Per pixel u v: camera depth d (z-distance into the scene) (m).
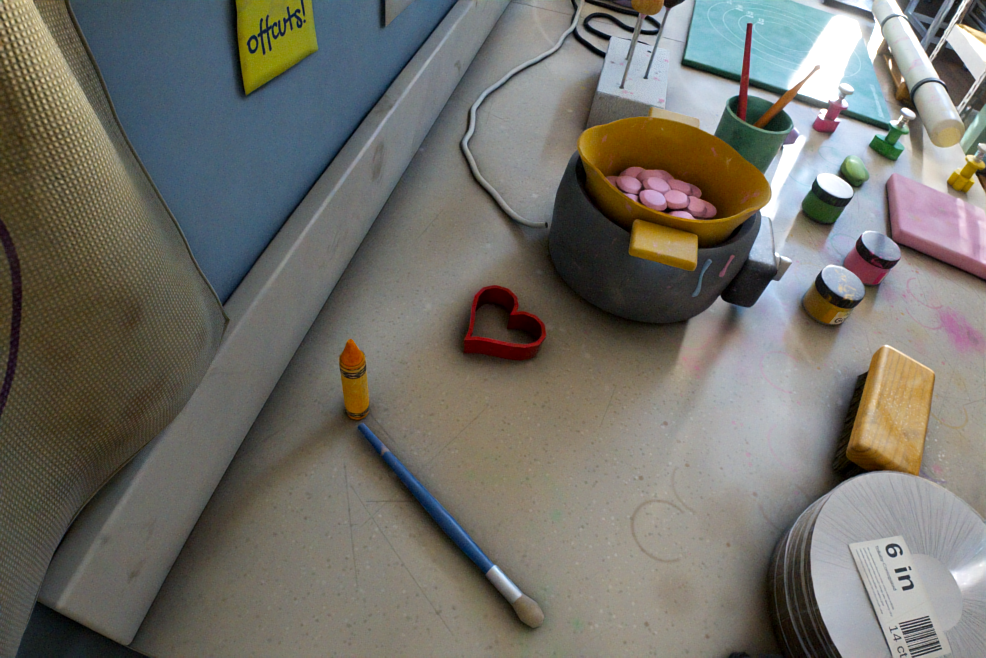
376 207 0.512
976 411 0.455
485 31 0.748
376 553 0.339
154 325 0.207
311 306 0.426
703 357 0.461
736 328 0.484
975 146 1.951
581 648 0.317
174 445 0.291
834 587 0.302
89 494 0.233
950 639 0.286
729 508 0.380
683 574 0.349
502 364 0.435
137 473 0.268
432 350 0.436
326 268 0.435
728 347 0.470
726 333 0.479
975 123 1.949
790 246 0.562
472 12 0.652
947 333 0.509
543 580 0.339
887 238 0.533
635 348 0.459
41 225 0.152
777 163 0.656
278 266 0.360
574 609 0.331
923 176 0.686
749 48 0.537
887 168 0.685
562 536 0.358
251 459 0.367
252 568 0.325
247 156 0.323
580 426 0.409
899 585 0.304
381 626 0.314
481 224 0.532
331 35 0.379
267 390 0.389
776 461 0.407
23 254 0.151
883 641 0.284
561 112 0.670
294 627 0.308
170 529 0.307
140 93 0.227
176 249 0.242
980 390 0.470
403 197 0.545
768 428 0.424
